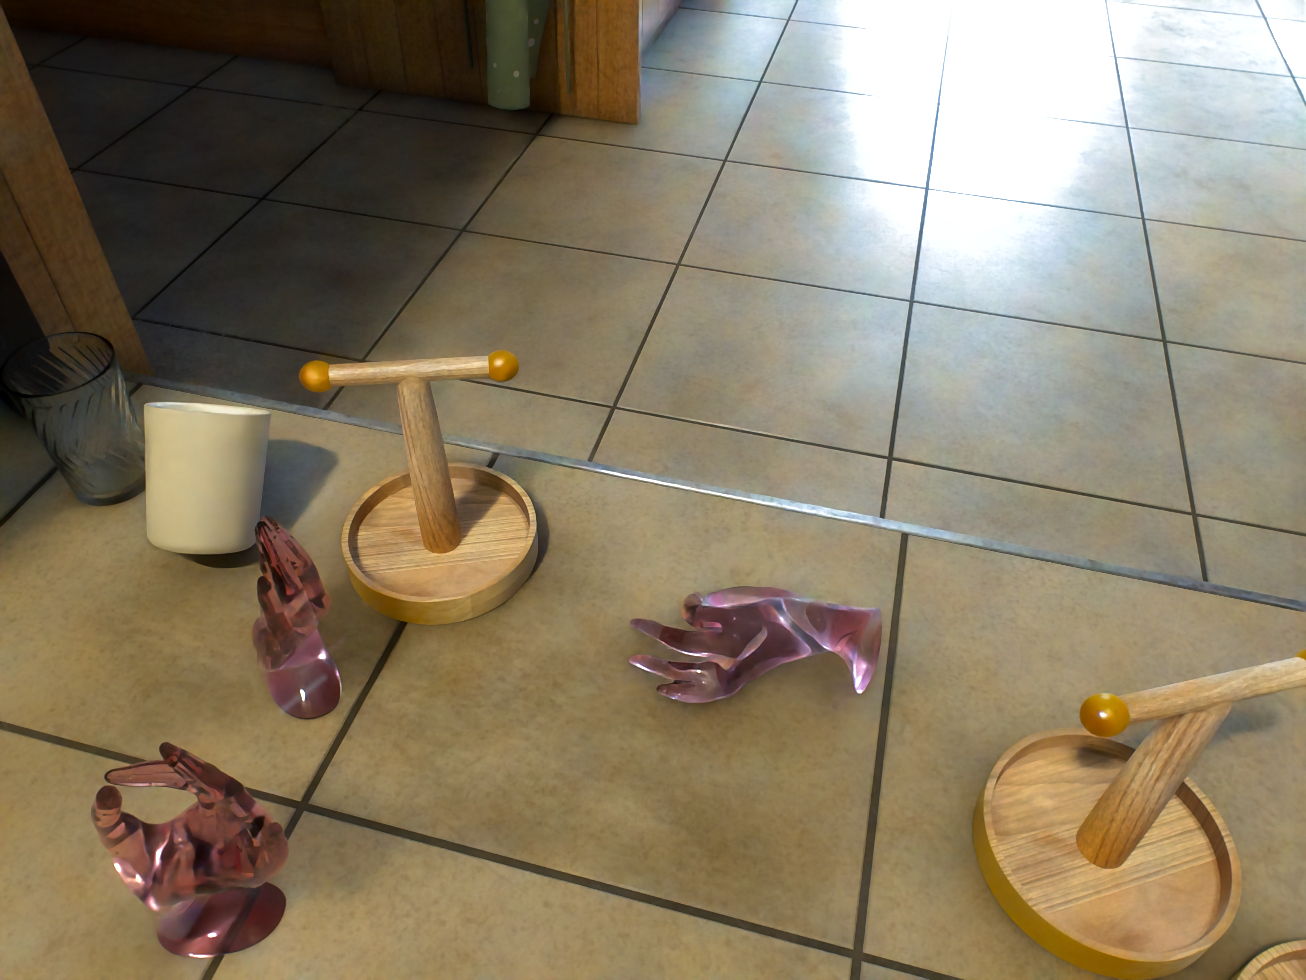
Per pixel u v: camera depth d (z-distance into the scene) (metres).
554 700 0.660
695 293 1.400
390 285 1.401
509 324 1.340
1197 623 0.715
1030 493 1.129
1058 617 0.717
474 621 0.705
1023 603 0.725
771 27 2.110
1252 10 2.233
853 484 1.134
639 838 0.593
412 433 0.654
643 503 0.790
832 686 0.671
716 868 0.581
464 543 0.740
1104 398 1.251
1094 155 1.719
